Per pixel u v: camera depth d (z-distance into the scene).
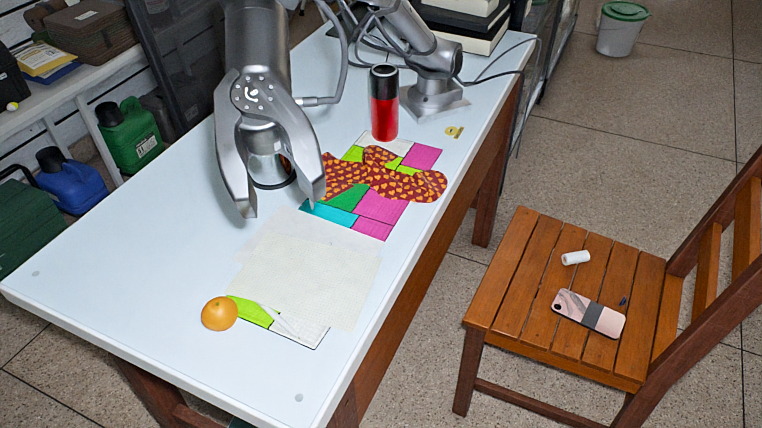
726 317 0.836
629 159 2.229
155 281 0.822
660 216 1.976
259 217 0.923
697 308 0.954
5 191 1.852
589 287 1.180
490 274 1.211
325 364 0.713
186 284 0.817
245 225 0.909
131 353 0.731
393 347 1.006
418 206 0.938
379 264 0.829
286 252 0.850
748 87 2.635
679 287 1.176
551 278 1.200
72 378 1.527
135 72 2.360
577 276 1.203
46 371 1.545
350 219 0.904
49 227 1.888
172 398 1.218
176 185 0.990
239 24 0.508
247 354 0.726
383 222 0.899
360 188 0.964
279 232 0.885
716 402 1.445
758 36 3.039
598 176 2.151
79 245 0.881
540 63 2.420
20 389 1.504
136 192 0.977
